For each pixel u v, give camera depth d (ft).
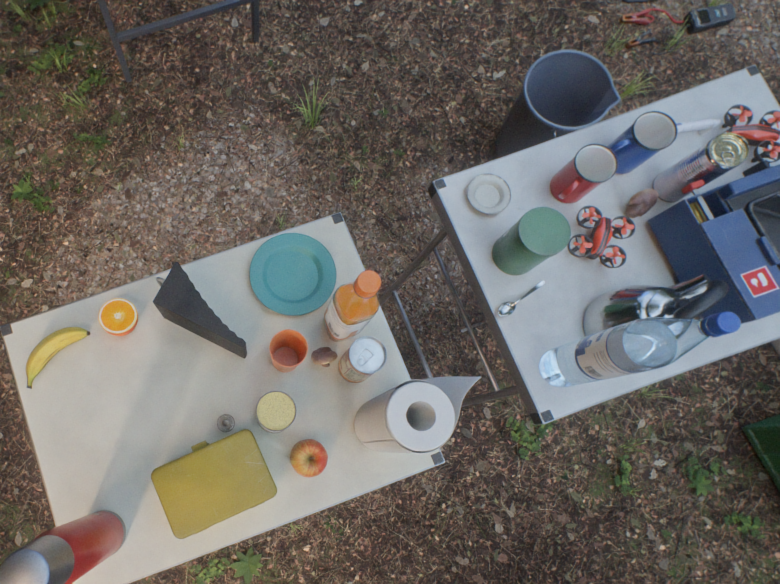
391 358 2.928
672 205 3.138
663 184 3.081
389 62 5.929
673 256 2.993
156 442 2.811
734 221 2.793
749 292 2.722
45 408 2.831
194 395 2.864
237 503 2.507
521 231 2.726
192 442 2.816
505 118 5.409
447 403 2.155
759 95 3.277
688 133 3.226
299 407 2.864
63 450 2.791
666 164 3.187
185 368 2.891
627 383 2.931
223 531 2.733
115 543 2.512
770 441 5.015
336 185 5.629
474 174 3.153
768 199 2.783
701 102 3.265
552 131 4.911
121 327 2.779
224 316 2.951
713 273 2.815
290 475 2.795
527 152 3.187
